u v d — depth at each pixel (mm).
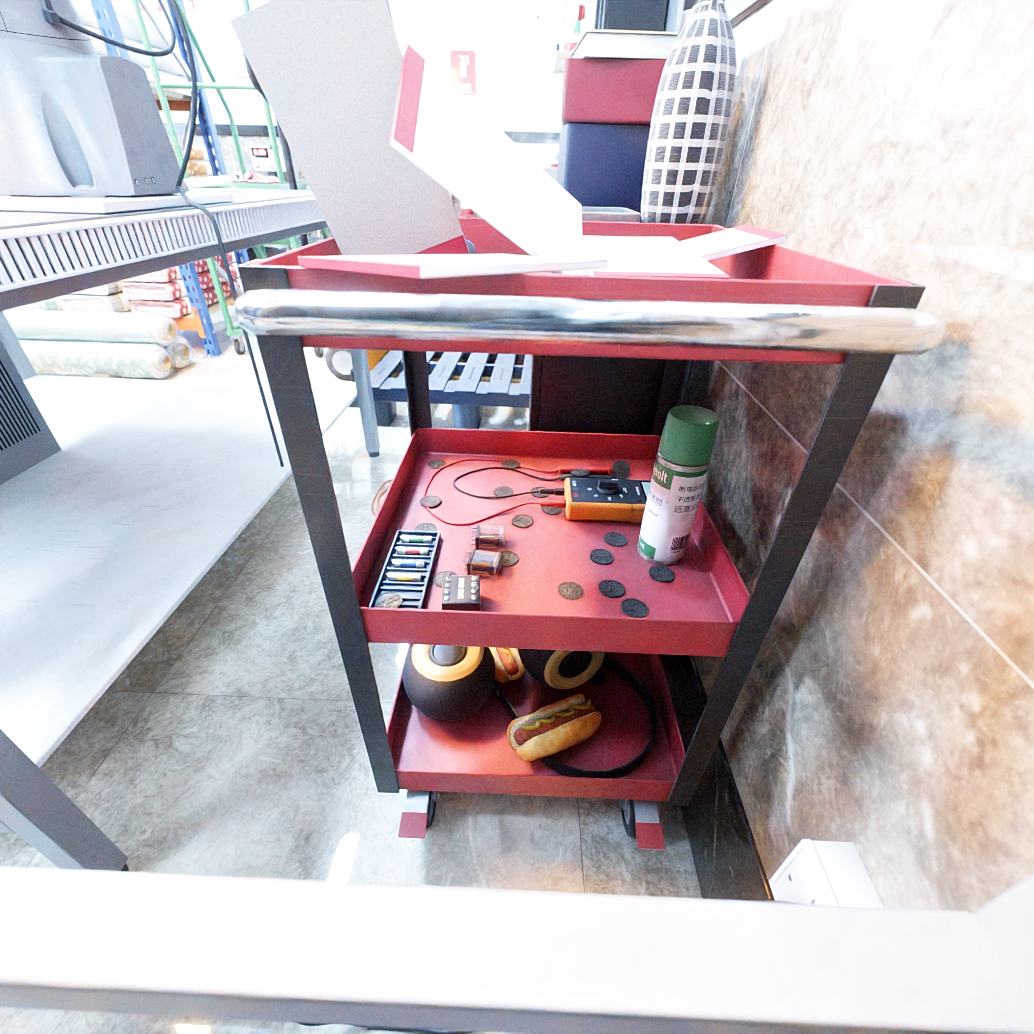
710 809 682
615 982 197
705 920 214
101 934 206
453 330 245
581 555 624
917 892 340
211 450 1269
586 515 677
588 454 830
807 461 368
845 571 427
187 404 1506
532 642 498
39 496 1080
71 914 211
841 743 424
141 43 2210
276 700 945
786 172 550
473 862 732
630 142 794
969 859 302
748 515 612
